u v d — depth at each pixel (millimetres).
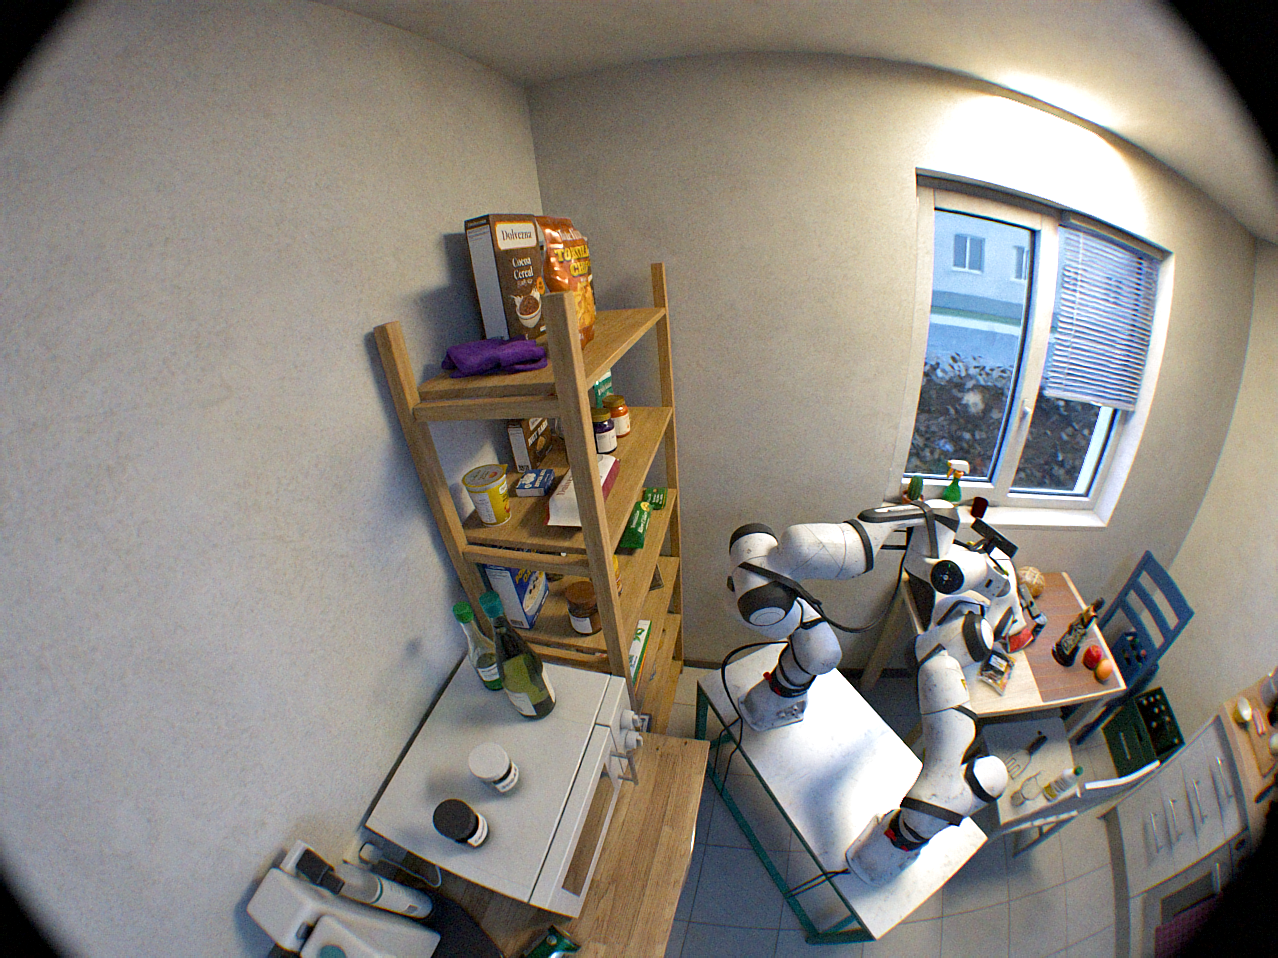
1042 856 731
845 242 977
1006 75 459
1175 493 829
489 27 546
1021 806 744
